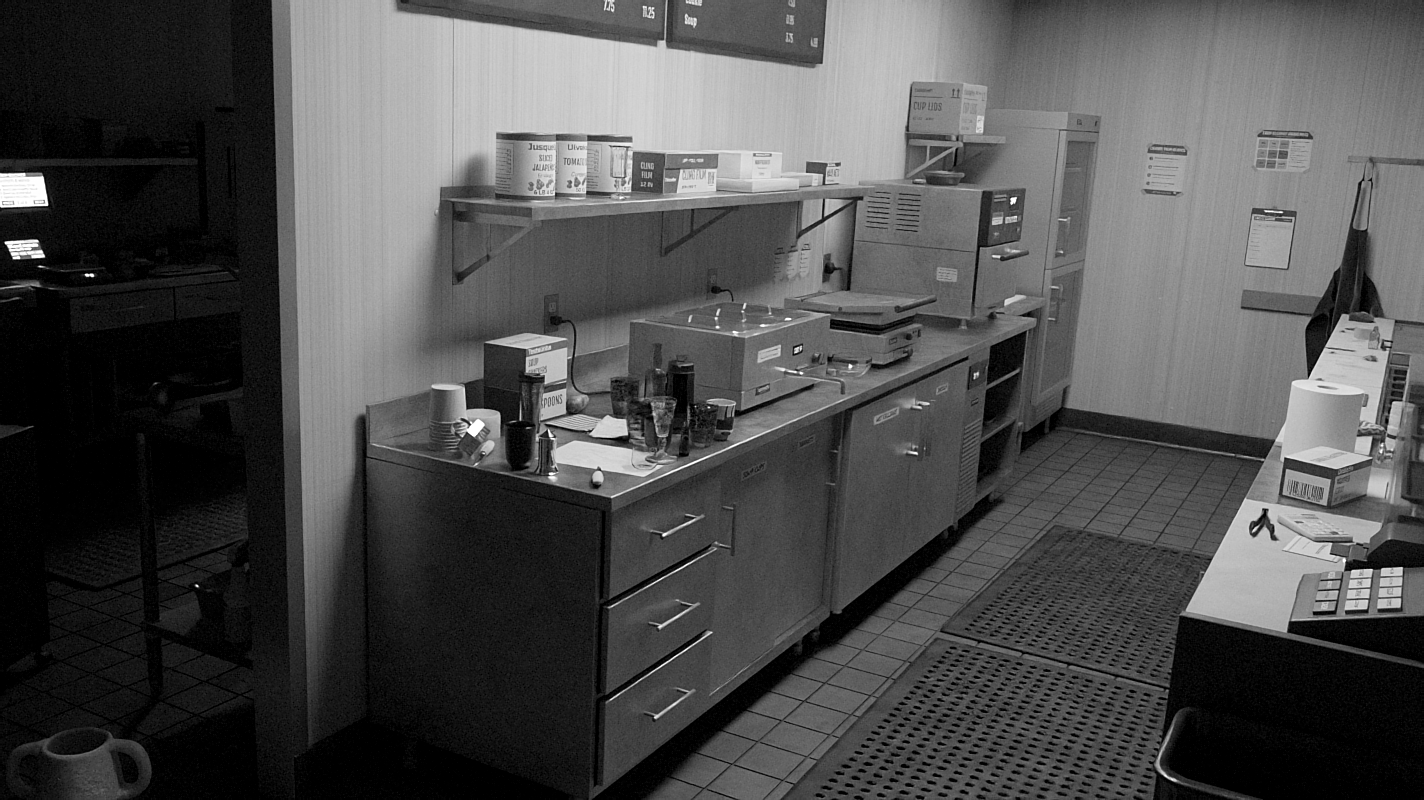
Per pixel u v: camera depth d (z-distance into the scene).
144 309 5.602
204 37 6.555
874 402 4.225
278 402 2.941
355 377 3.139
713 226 4.620
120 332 6.389
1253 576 2.527
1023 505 6.065
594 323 4.034
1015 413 6.024
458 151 3.340
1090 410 7.563
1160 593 4.978
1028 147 6.633
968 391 5.166
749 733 3.677
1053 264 6.713
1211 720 2.226
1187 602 4.865
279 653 3.096
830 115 5.365
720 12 4.367
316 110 2.897
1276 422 7.066
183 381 6.276
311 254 2.951
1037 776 3.489
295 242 2.895
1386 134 6.560
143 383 6.063
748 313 4.031
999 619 4.601
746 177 4.323
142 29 6.235
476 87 3.367
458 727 3.195
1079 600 4.829
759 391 3.737
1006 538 5.560
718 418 3.356
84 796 3.014
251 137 2.834
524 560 2.991
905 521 4.700
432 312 3.352
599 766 3.021
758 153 4.363
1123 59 7.126
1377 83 6.539
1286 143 6.795
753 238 4.914
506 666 3.079
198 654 4.007
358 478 3.203
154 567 3.619
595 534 2.874
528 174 3.307
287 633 3.068
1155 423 7.379
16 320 3.648
